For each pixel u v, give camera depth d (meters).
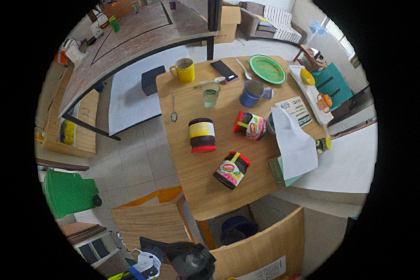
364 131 0.215
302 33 1.268
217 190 0.398
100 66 0.394
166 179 1.105
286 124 0.392
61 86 0.487
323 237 0.131
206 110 0.470
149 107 1.041
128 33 0.475
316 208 0.205
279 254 0.217
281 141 0.374
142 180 1.096
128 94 1.090
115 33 0.518
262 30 1.377
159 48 0.434
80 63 0.444
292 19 1.294
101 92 1.402
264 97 0.474
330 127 1.176
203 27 0.433
